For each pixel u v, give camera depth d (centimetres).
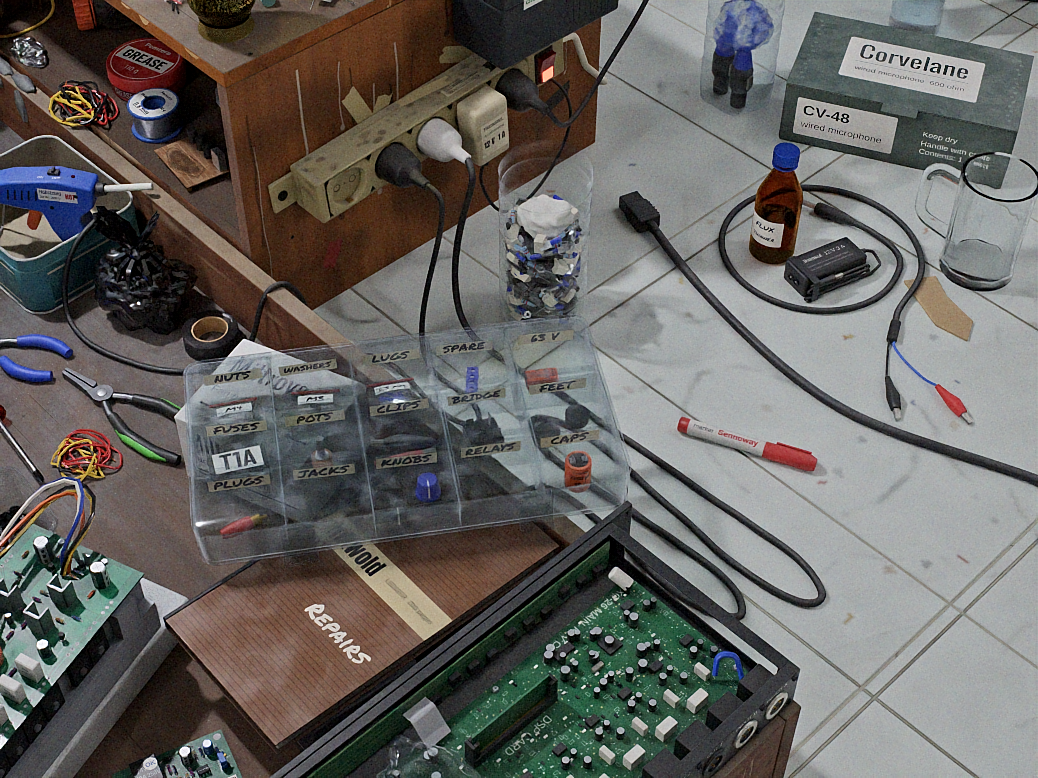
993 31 209.1
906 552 148.2
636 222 179.0
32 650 122.0
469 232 179.6
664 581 144.7
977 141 182.7
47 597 125.5
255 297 157.0
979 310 171.3
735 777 120.2
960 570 146.7
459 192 177.5
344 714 123.8
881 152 188.3
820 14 196.3
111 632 127.5
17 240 172.1
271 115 150.0
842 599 144.3
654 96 198.1
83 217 167.0
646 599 128.2
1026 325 169.7
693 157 189.5
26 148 172.6
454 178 175.5
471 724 120.0
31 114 178.8
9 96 181.3
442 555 132.5
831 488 153.6
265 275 156.4
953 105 183.3
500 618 122.5
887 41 192.3
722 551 147.2
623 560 131.0
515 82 163.5
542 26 159.0
